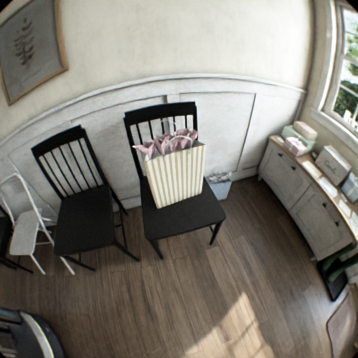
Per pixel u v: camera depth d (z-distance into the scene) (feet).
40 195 2.789
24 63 0.811
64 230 2.121
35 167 2.244
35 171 2.304
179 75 1.997
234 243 3.349
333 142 2.417
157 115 2.274
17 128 1.507
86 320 1.924
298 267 2.579
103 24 1.061
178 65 1.943
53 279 2.485
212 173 3.888
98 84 1.781
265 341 1.474
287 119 3.421
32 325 0.886
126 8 0.961
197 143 1.979
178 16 1.260
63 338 1.315
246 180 4.797
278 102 2.911
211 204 2.465
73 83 1.584
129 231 3.703
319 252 2.233
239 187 4.598
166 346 1.712
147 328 2.016
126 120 2.127
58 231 2.094
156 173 1.884
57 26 0.687
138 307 2.362
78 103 1.826
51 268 2.700
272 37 1.591
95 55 1.410
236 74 2.245
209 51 1.832
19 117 1.407
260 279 2.619
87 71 1.548
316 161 2.639
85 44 1.202
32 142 1.870
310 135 2.689
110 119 2.291
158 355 1.530
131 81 1.862
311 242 2.535
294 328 1.456
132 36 1.379
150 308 2.361
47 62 1.076
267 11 1.089
